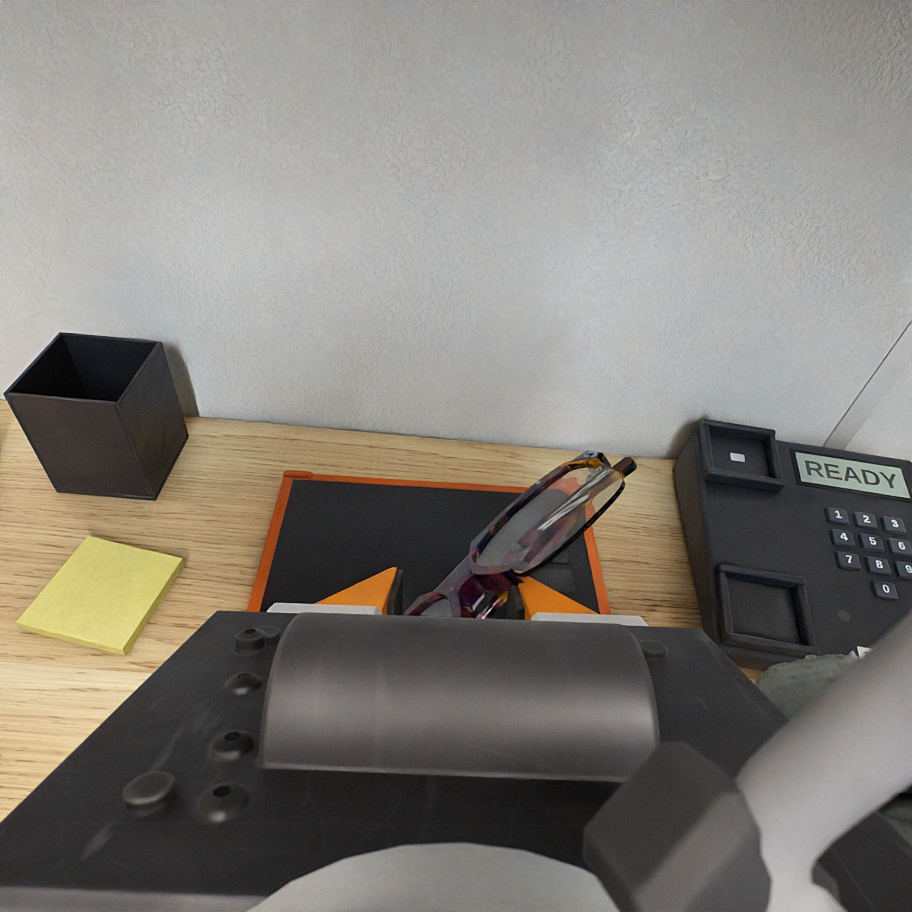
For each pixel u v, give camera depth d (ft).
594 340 1.633
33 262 1.533
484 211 1.402
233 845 0.227
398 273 1.518
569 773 0.272
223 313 1.616
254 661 0.372
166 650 1.310
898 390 1.712
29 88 1.258
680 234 1.423
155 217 1.440
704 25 1.143
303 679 0.285
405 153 1.320
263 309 1.603
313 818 0.242
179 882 0.210
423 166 1.338
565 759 0.273
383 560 1.481
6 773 1.114
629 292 1.531
